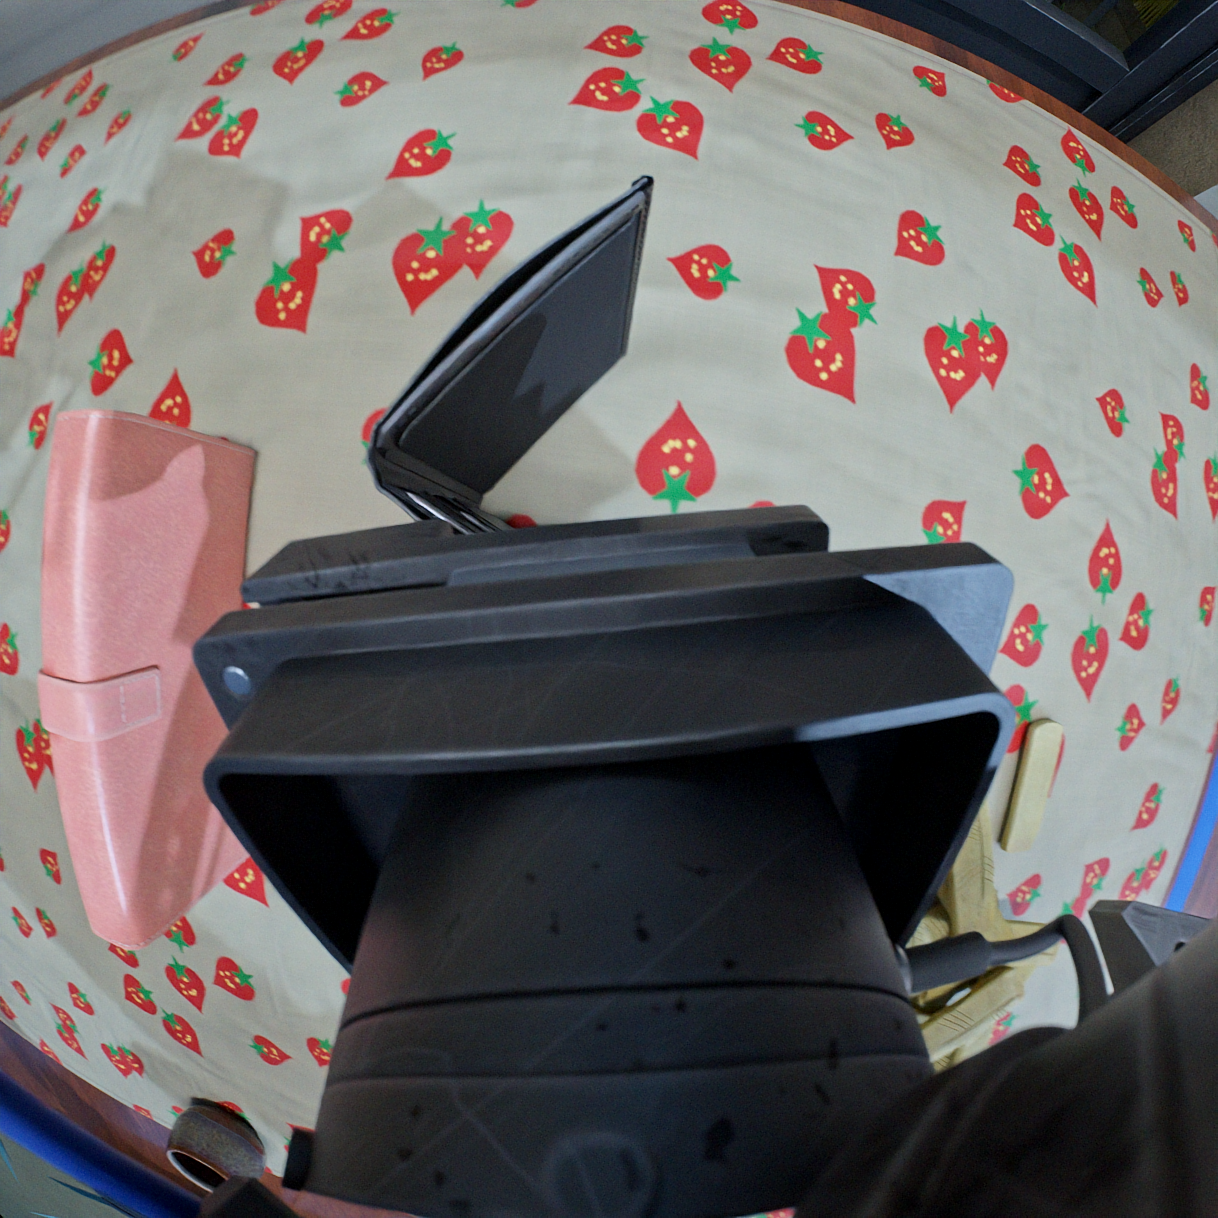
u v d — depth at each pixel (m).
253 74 0.196
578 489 0.224
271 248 0.209
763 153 0.213
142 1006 0.242
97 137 0.191
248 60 0.194
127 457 0.136
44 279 0.201
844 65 0.208
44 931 0.236
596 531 0.076
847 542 0.230
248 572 0.222
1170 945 0.064
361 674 0.057
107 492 0.129
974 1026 0.201
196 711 0.187
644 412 0.223
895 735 0.070
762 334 0.221
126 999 0.241
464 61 0.203
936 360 0.224
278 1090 0.249
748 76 0.208
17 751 0.225
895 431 0.226
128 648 0.146
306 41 0.195
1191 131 0.231
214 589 0.196
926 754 0.063
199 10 0.185
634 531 0.075
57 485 0.120
